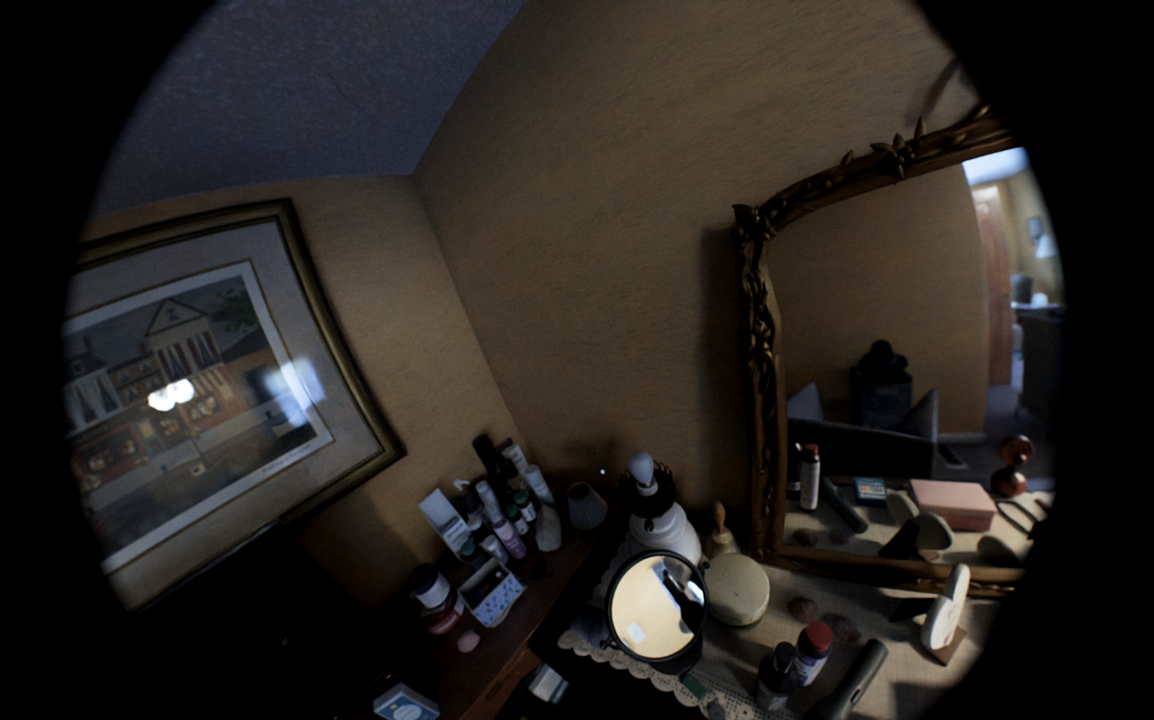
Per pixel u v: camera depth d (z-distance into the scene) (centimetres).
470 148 59.5
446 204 74.8
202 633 19.3
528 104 45.4
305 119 39.4
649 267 46.7
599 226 49.1
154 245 30.3
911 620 21.8
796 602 33.7
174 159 26.7
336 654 32.8
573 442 85.1
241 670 21.3
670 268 44.4
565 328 66.2
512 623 50.3
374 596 60.1
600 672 36.3
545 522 69.1
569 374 72.5
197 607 20.1
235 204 43.7
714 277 40.5
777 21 19.5
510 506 76.3
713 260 39.5
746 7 20.4
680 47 27.4
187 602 19.3
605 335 59.5
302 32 23.3
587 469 86.9
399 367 75.2
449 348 87.9
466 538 74.3
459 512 84.1
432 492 78.4
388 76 40.4
